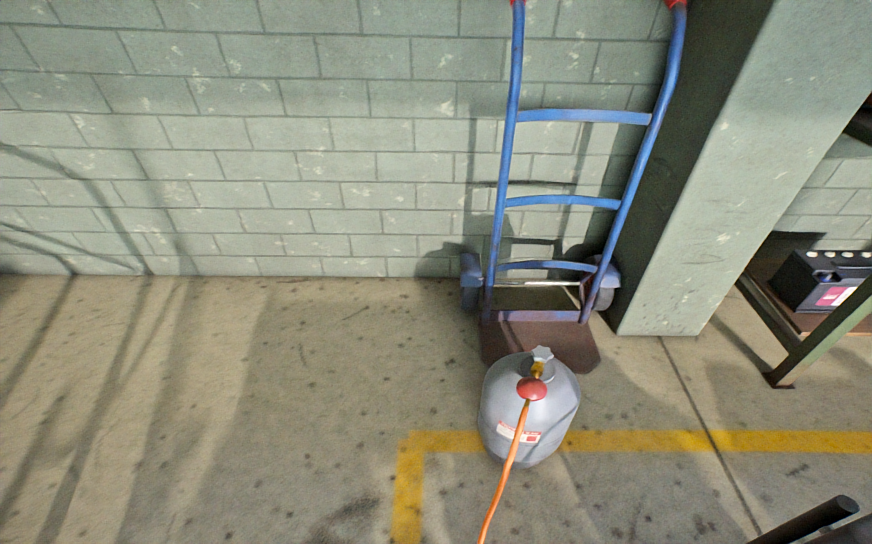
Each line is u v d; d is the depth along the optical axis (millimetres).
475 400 1409
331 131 1405
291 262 1810
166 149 1444
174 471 1213
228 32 1198
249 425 1325
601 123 1392
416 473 1221
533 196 1296
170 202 1593
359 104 1343
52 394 1398
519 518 1134
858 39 917
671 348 1592
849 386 1478
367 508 1146
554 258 1807
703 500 1178
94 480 1193
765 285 1598
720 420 1366
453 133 1414
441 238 1726
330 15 1170
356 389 1433
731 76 990
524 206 1620
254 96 1322
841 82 977
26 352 1527
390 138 1424
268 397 1402
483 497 1173
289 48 1227
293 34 1202
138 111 1353
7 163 1479
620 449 1286
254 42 1216
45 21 1182
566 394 1024
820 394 1450
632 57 1251
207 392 1412
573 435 1319
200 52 1234
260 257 1789
